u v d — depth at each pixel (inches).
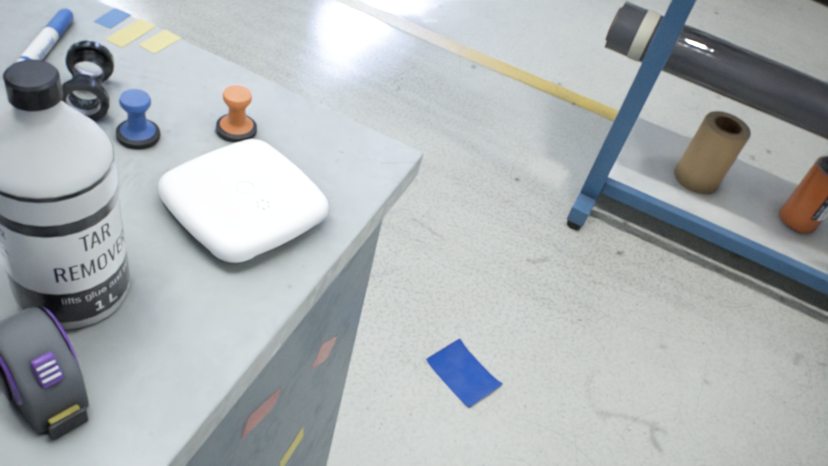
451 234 81.46
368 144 33.57
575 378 71.34
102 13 36.69
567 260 81.80
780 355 77.76
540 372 71.10
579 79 106.46
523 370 70.92
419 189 85.45
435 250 79.44
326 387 41.39
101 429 22.60
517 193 87.86
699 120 104.54
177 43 36.11
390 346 70.13
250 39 99.35
